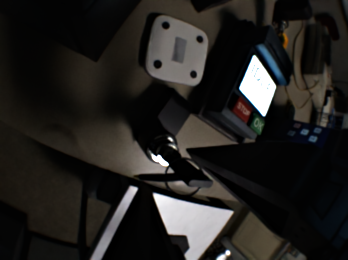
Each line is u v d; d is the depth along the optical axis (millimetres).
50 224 854
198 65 152
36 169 770
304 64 296
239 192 70
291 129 206
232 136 200
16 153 678
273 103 256
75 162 907
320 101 346
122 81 133
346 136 133
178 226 426
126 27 122
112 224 319
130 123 145
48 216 842
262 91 166
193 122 179
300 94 318
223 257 1482
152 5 126
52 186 843
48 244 764
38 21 52
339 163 118
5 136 619
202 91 169
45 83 100
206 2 130
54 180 846
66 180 891
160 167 172
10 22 64
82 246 434
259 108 169
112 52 122
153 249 64
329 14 1030
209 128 193
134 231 52
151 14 129
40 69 95
